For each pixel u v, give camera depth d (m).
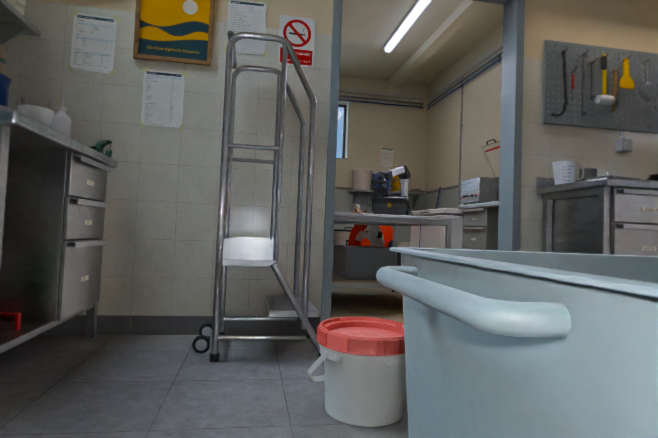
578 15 2.747
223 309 2.256
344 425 1.297
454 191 5.899
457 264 0.449
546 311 0.267
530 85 2.675
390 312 3.181
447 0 4.454
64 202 1.732
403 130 6.900
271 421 1.304
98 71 2.258
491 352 0.385
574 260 0.706
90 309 2.138
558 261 0.702
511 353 0.354
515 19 2.678
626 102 2.762
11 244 1.689
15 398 1.395
